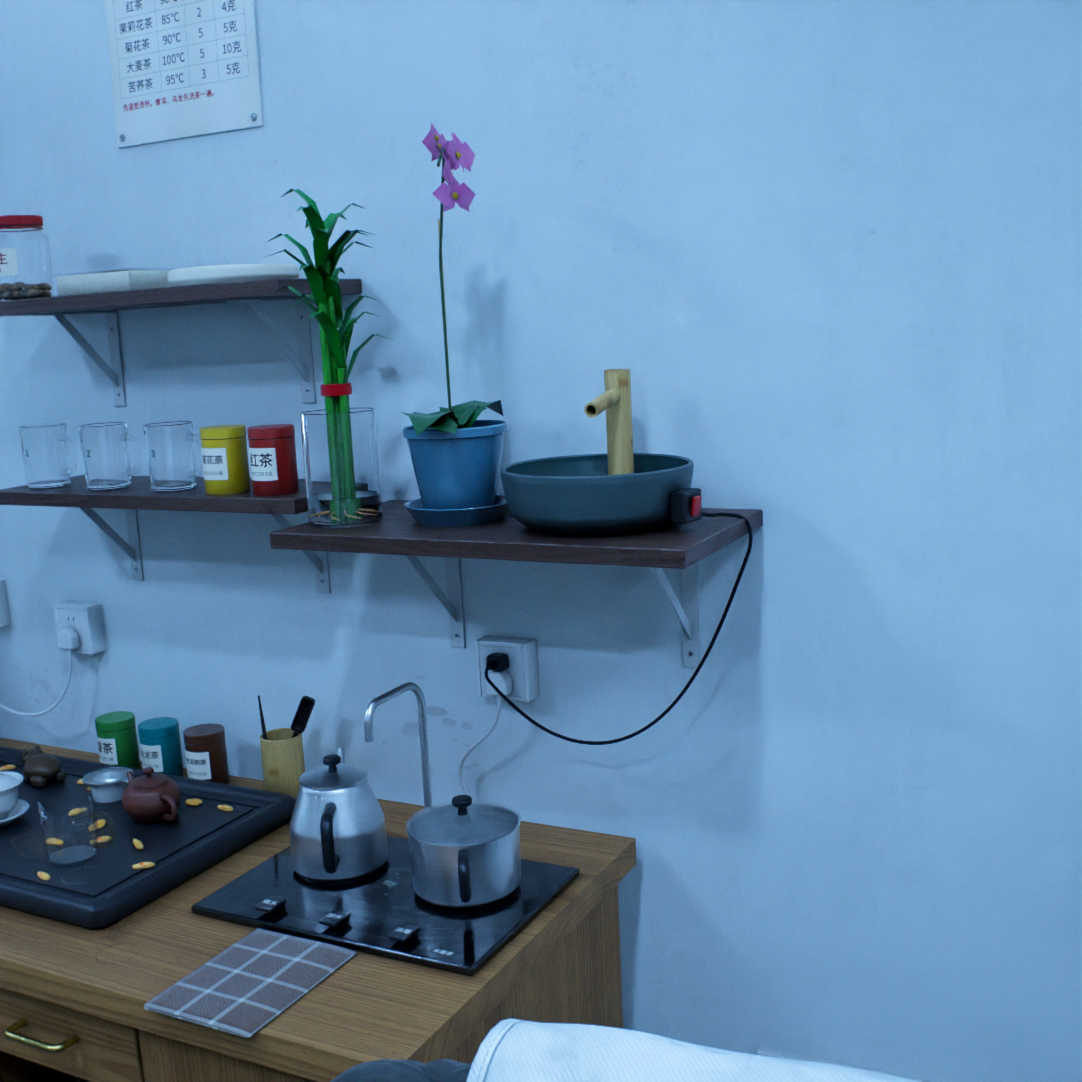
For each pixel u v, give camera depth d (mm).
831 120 1543
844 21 1515
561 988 1658
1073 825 1561
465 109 1762
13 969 1523
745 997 1812
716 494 1697
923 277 1528
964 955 1654
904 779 1649
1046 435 1496
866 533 1615
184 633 2176
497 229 1773
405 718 1995
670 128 1636
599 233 1706
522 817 1929
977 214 1487
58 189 2130
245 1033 1341
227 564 2105
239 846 1825
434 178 1804
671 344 1688
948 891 1649
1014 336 1493
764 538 1678
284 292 1729
